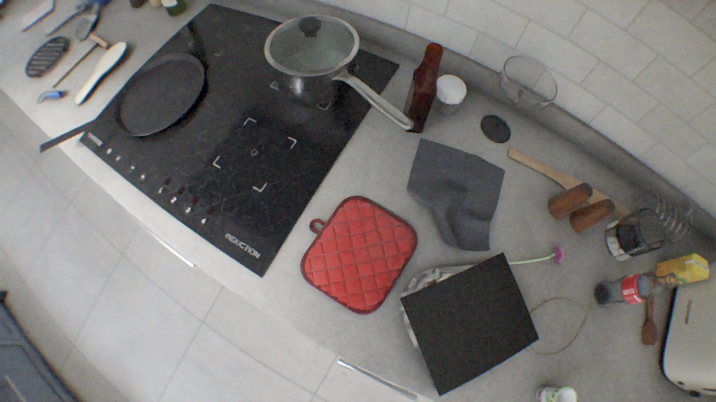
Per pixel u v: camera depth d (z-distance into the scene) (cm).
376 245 50.5
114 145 56.5
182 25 71.2
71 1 80.9
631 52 37.9
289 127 58.5
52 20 77.0
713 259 51.6
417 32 61.1
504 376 44.0
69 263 132.4
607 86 46.0
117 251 137.1
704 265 40.6
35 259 131.2
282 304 47.7
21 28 77.0
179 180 54.0
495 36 52.1
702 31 27.5
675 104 38.9
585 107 52.9
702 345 35.1
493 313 44.0
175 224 51.5
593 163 59.4
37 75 64.7
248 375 120.8
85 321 122.3
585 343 45.6
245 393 117.7
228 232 50.9
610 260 51.4
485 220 51.0
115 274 132.7
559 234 53.2
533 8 42.9
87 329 121.0
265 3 71.4
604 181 57.9
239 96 61.1
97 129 58.0
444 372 40.3
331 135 58.1
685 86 35.3
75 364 113.5
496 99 64.0
